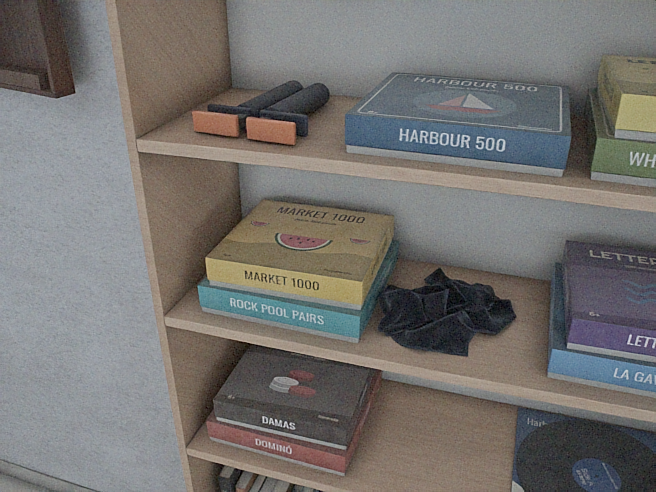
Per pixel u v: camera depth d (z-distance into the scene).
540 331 1.013
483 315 1.013
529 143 0.755
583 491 1.101
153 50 0.911
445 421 1.272
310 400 1.173
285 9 1.073
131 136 0.903
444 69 1.036
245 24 1.109
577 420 1.261
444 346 0.974
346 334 0.984
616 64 0.845
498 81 0.981
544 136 0.745
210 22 1.060
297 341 0.993
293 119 0.884
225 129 0.892
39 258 1.590
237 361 1.404
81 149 1.377
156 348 1.606
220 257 1.015
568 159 0.820
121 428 1.823
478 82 0.974
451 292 1.056
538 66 0.987
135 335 1.609
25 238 1.572
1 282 1.686
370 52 1.062
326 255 1.019
